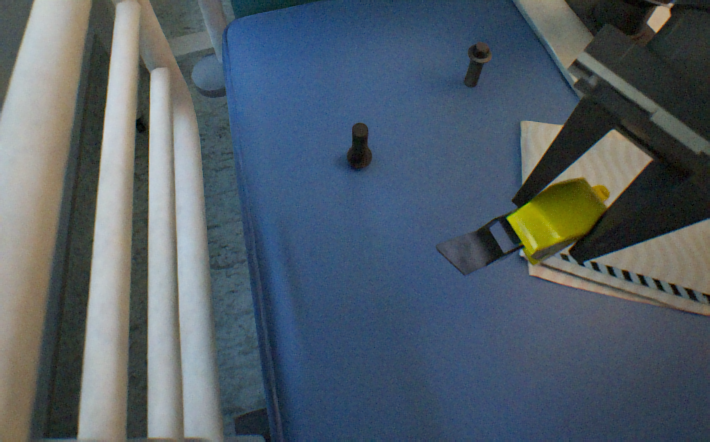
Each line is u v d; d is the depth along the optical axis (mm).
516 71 564
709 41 204
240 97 558
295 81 566
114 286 193
